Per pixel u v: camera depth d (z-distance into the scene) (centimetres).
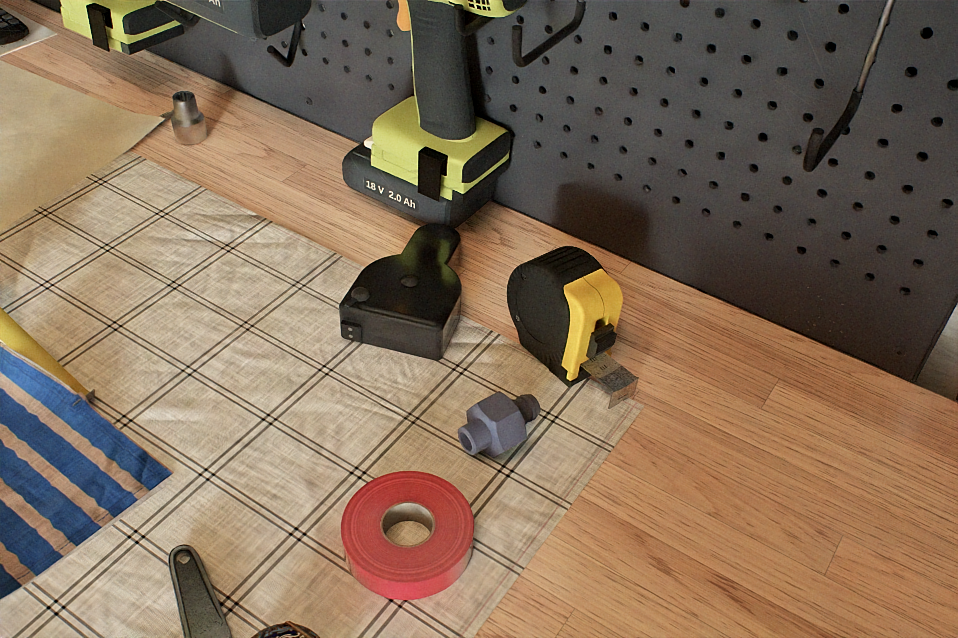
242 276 74.5
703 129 67.7
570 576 56.3
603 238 79.0
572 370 66.3
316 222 80.3
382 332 68.1
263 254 76.6
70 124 89.2
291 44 84.0
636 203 74.9
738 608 55.2
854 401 67.9
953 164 59.0
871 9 56.5
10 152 85.3
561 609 54.7
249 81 93.9
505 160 78.4
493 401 61.1
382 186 78.9
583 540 58.2
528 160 78.8
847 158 62.7
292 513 58.4
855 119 60.9
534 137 77.0
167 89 95.1
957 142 58.1
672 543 58.3
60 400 63.1
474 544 57.4
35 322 69.6
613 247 78.9
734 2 61.1
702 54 64.4
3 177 82.5
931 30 59.3
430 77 72.2
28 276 73.3
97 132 88.4
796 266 69.7
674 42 65.1
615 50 68.1
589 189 76.8
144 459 60.6
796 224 67.7
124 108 92.1
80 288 72.6
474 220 81.5
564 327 64.8
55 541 55.9
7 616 52.5
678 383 68.4
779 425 65.9
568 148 75.7
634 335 71.9
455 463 61.9
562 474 61.6
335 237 78.9
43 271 73.8
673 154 70.3
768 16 60.3
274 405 64.8
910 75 57.7
